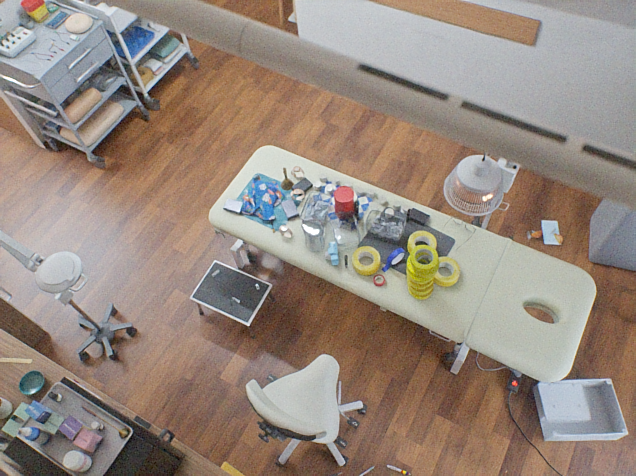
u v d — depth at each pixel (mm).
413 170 3757
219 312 3055
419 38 3554
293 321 3225
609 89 3166
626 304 3142
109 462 1773
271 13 4771
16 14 3484
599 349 3016
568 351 2361
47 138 3990
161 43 4220
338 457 2718
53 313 3363
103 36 3532
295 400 2414
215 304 3067
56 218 3748
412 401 2934
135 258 3533
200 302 3087
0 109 3923
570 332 2401
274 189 2892
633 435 2775
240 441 2886
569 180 850
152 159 3973
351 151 3885
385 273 2614
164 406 3012
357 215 2755
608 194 829
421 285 2403
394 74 948
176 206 3733
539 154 850
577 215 3477
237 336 3199
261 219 2827
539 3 2976
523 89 3459
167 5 1100
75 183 3901
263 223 2813
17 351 2381
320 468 2789
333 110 4109
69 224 3713
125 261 3526
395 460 2785
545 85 3356
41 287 2163
